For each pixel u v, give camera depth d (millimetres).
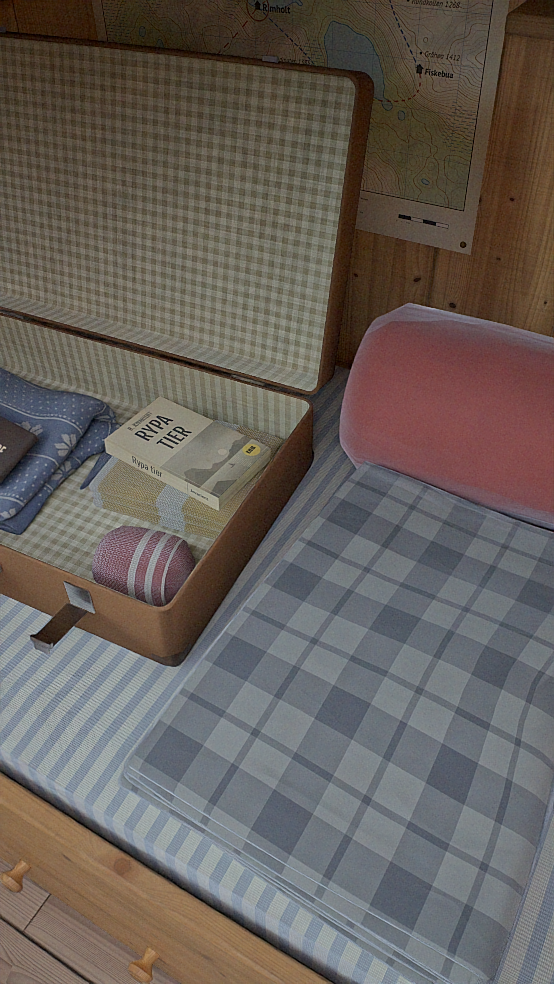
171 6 1007
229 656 708
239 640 721
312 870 585
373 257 1104
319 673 689
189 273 1019
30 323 1111
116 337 1064
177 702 677
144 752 648
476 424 827
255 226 947
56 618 779
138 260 1044
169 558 825
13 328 1135
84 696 792
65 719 774
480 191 962
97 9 1065
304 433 957
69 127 994
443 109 916
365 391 872
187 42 1029
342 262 891
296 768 634
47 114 999
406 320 891
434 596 752
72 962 969
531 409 812
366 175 1023
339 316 943
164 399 1019
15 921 1005
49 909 1016
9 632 851
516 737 642
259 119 883
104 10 1060
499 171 934
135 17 1044
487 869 579
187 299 1039
